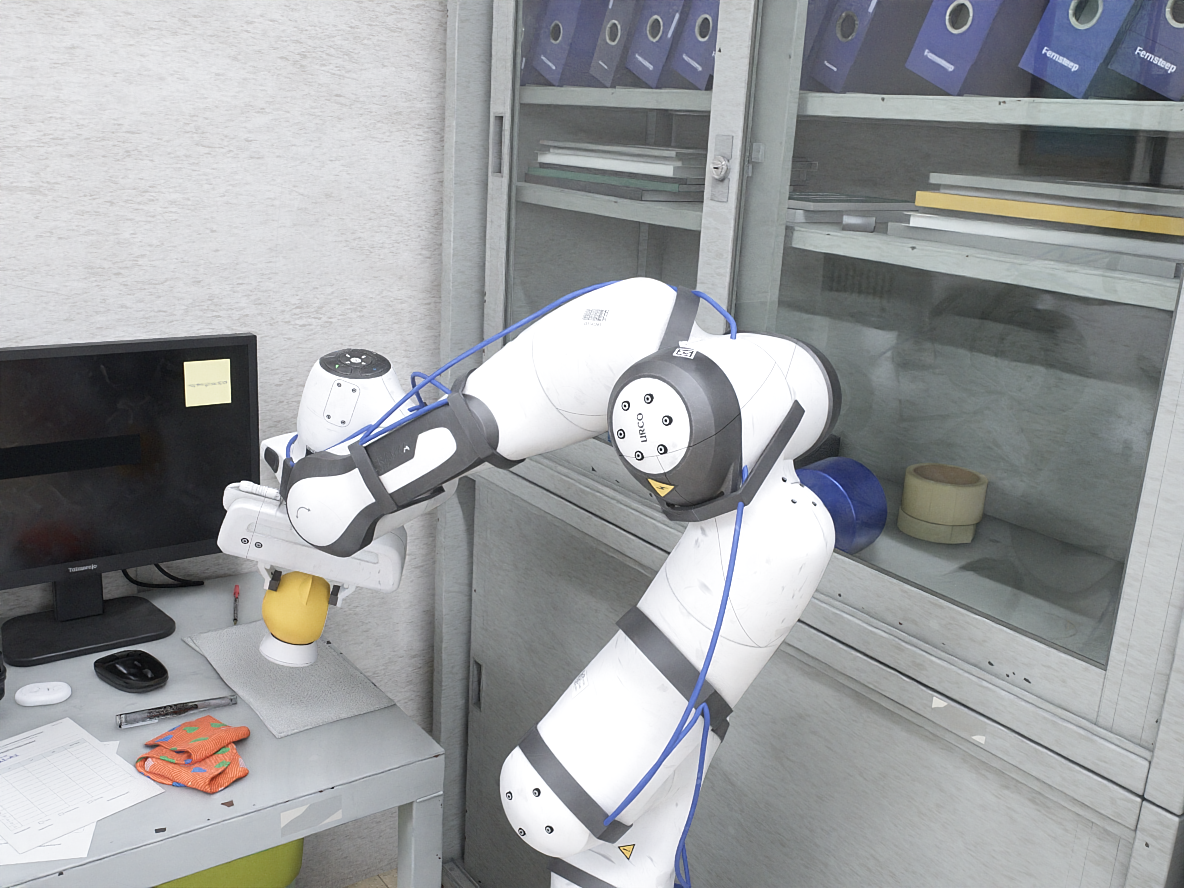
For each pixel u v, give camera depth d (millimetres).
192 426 1524
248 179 1627
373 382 1097
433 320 1860
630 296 880
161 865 1120
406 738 1312
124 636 1492
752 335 881
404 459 970
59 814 1136
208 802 1172
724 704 890
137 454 1491
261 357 1705
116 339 1576
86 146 1493
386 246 1778
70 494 1454
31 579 1453
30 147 1455
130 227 1550
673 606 865
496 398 938
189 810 1157
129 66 1499
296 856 1544
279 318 1706
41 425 1412
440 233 1827
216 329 1654
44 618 1529
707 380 780
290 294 1707
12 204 1459
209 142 1583
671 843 999
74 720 1309
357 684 1418
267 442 1215
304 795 1197
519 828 903
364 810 1247
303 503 1026
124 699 1360
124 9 1478
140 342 1458
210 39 1549
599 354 883
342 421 1107
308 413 1118
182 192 1578
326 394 1098
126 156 1524
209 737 1246
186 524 1554
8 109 1430
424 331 1855
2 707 1327
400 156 1754
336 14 1641
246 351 1542
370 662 1956
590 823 879
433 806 1303
